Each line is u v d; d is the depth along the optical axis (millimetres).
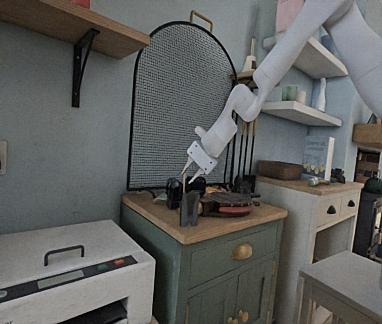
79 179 817
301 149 1928
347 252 774
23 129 698
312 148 1495
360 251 2080
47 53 716
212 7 1127
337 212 1388
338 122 1730
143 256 602
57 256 558
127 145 920
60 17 576
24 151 705
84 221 844
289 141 1779
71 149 790
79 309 479
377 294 551
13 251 558
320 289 583
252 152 1383
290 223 1260
